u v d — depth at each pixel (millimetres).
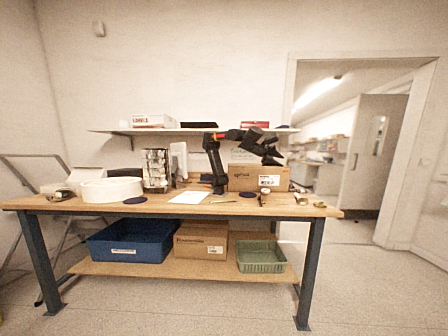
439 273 1130
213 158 785
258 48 1116
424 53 1066
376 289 992
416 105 1194
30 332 740
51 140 1248
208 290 974
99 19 1123
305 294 725
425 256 1281
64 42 1167
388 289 992
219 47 1126
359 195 1967
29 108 1110
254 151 577
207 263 987
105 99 1245
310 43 1094
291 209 612
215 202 683
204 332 746
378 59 1096
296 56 1106
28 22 1094
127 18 1113
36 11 1130
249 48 1119
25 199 712
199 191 888
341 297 934
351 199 1978
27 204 645
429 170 1249
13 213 1042
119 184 683
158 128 1049
